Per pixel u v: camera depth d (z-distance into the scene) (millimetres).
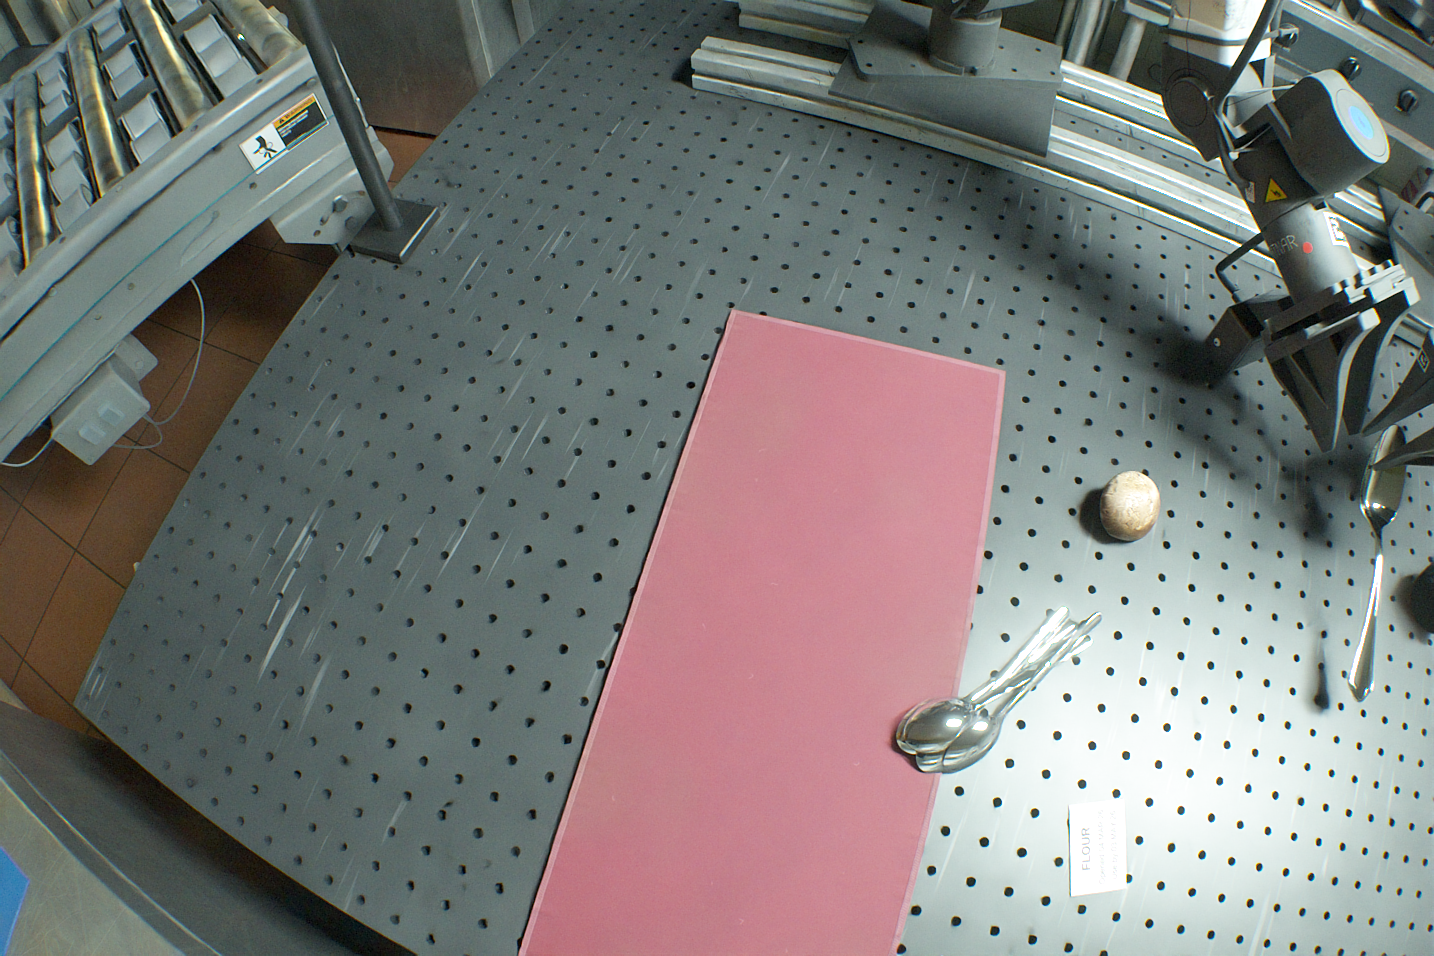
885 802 444
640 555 524
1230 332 515
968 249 642
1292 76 1102
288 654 492
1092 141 655
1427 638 468
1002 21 1960
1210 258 649
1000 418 562
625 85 751
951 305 615
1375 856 396
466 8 1572
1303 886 395
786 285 625
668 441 563
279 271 1818
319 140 1074
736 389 576
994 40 647
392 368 597
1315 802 422
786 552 519
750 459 551
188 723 466
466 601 511
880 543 521
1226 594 498
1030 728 465
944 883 423
